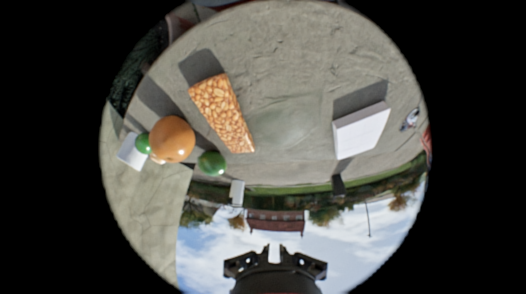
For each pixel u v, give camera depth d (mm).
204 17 162
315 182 2399
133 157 123
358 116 81
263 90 82
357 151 132
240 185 2270
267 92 84
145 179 407
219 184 3305
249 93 85
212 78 59
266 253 91
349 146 122
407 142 103
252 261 81
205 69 61
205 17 164
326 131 123
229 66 62
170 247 376
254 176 1954
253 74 69
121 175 205
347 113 91
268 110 102
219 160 167
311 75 65
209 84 62
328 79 65
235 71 66
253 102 94
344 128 92
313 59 53
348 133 98
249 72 68
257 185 2858
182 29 128
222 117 92
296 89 79
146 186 403
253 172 1720
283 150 172
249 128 128
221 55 53
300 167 1422
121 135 140
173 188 667
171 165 689
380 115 64
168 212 537
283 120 111
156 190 486
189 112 102
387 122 83
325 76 63
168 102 84
